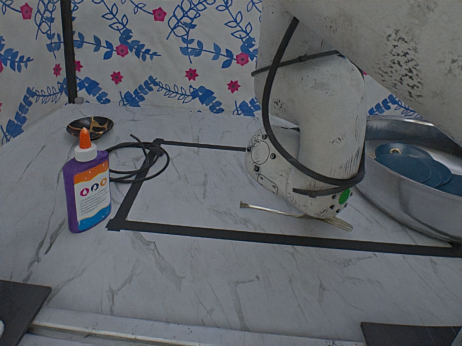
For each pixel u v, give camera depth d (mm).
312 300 321
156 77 812
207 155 608
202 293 323
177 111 827
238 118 805
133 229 405
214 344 241
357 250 391
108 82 826
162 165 563
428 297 330
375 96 783
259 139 336
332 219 423
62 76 792
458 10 86
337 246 396
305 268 361
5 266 338
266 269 357
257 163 325
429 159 567
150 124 735
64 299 306
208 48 779
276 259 371
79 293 314
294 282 342
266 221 435
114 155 586
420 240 414
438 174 517
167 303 310
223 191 498
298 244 396
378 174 451
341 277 351
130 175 508
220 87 807
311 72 267
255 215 446
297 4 147
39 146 600
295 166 268
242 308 309
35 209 429
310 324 297
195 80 806
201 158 596
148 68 806
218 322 294
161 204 458
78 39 797
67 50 792
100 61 810
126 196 470
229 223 427
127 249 373
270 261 368
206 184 514
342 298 325
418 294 333
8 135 608
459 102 91
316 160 265
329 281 345
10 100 607
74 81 824
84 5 771
